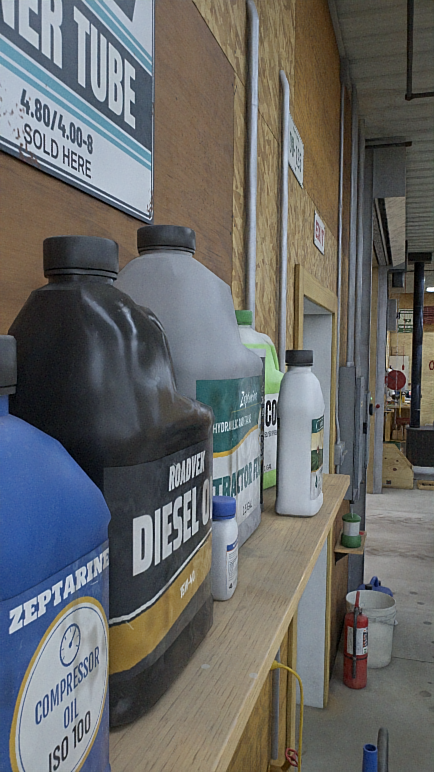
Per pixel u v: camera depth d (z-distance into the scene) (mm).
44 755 241
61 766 253
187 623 440
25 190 586
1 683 219
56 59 622
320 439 875
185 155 1002
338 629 3868
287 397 844
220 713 385
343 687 3362
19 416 366
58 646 249
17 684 224
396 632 4039
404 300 14988
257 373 767
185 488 429
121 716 362
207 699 400
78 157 670
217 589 555
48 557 239
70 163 655
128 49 780
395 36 2905
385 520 6782
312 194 2332
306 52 2119
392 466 8427
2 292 557
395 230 5709
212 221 1150
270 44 1579
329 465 3090
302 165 2077
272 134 1629
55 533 244
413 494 8066
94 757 281
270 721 1823
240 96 1314
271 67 1597
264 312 1592
